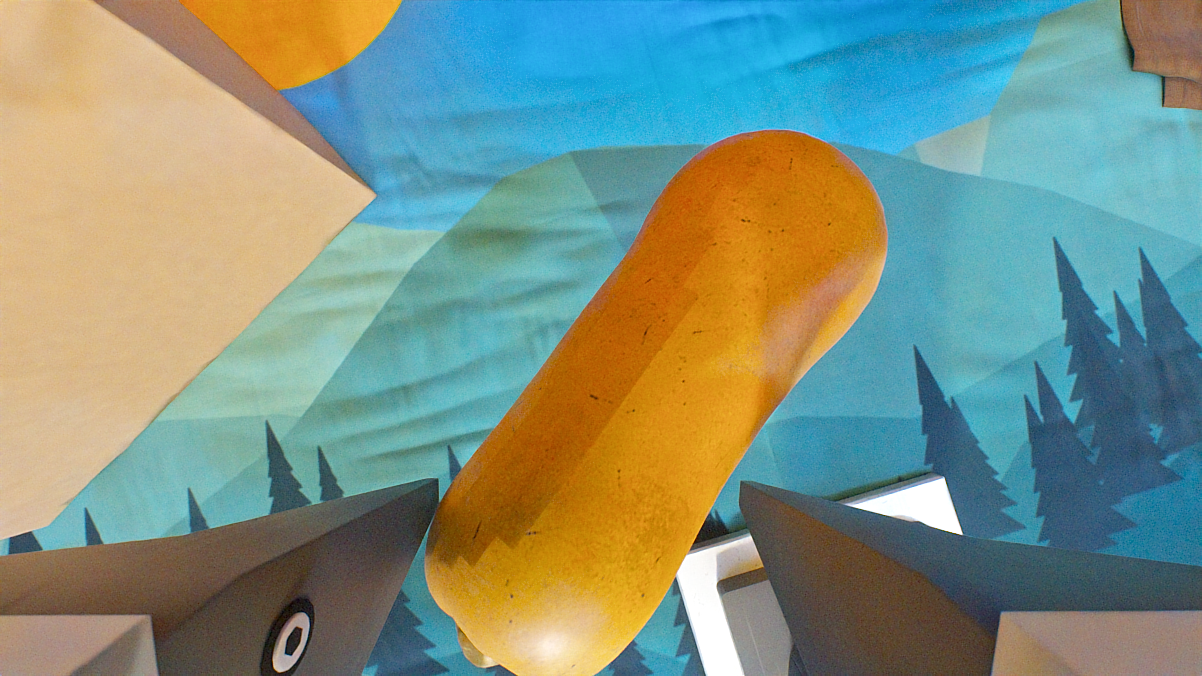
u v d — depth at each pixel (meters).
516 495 0.074
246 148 0.207
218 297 0.260
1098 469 0.290
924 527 0.061
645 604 0.076
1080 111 0.298
